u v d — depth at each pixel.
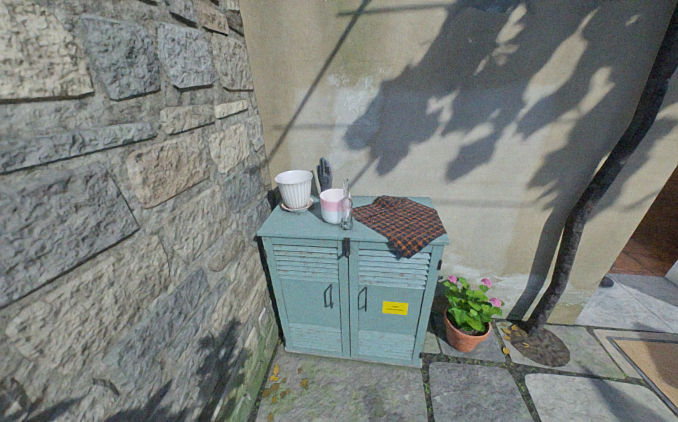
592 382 1.324
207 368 0.917
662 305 1.727
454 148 1.202
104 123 0.540
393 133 1.211
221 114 0.934
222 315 0.982
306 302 1.290
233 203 1.041
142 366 0.638
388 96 1.135
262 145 1.313
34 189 0.425
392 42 1.035
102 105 0.535
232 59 0.994
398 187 1.343
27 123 0.420
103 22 0.526
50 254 0.448
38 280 0.434
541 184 1.224
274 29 1.075
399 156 1.261
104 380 0.555
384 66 1.081
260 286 1.320
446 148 1.208
